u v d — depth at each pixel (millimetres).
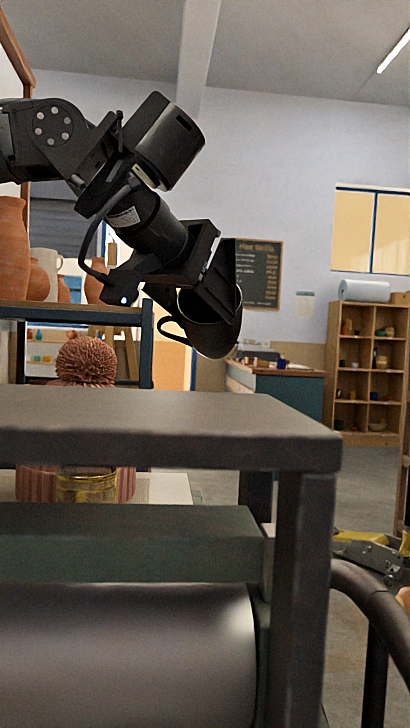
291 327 5545
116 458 233
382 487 3858
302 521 245
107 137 456
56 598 309
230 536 300
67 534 291
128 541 292
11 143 447
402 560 2292
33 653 283
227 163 5352
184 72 4353
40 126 440
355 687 1603
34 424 232
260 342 5512
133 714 285
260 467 240
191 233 538
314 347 5587
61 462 231
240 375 4511
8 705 277
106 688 282
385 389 5696
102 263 1193
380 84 5060
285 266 5492
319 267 5531
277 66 4822
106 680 283
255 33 4316
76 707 281
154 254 515
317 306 5559
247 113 5338
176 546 295
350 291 5249
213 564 298
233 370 4929
